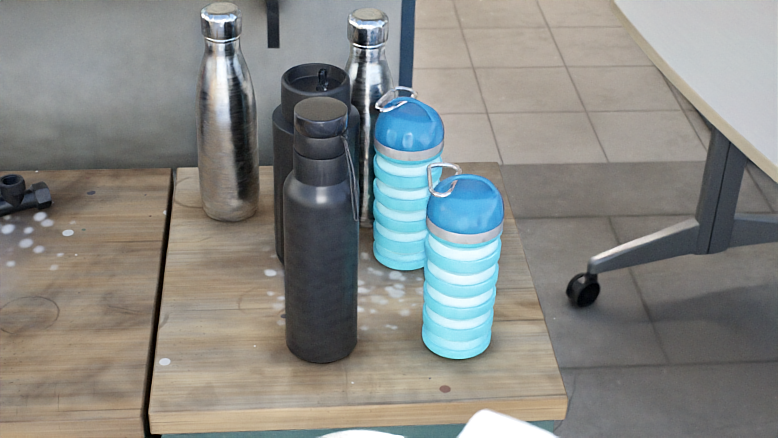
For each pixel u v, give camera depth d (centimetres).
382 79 136.9
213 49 135.8
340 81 130.8
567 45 410.7
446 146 352.8
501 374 125.1
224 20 133.6
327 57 322.6
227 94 137.5
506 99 377.6
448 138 356.6
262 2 312.7
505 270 140.2
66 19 310.9
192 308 132.9
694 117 371.2
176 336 128.8
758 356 277.8
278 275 138.3
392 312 133.2
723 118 208.7
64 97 322.8
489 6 435.6
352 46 135.6
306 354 125.1
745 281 301.7
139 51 317.3
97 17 311.3
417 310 133.6
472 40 411.9
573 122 366.6
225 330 129.9
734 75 222.4
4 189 143.8
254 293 135.4
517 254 142.9
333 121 111.8
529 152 351.2
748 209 329.1
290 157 129.6
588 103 376.8
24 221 145.9
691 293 297.1
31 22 310.6
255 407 120.1
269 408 120.1
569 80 389.3
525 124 364.8
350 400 121.3
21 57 315.6
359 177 142.0
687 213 326.7
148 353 126.5
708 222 289.2
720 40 234.6
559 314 288.9
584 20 427.8
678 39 234.5
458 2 437.8
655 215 325.4
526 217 323.0
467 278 121.2
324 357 125.0
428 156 131.2
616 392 266.5
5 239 142.7
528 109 372.6
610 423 258.3
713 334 284.1
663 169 345.3
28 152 330.9
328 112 112.9
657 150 354.0
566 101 377.5
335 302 121.5
